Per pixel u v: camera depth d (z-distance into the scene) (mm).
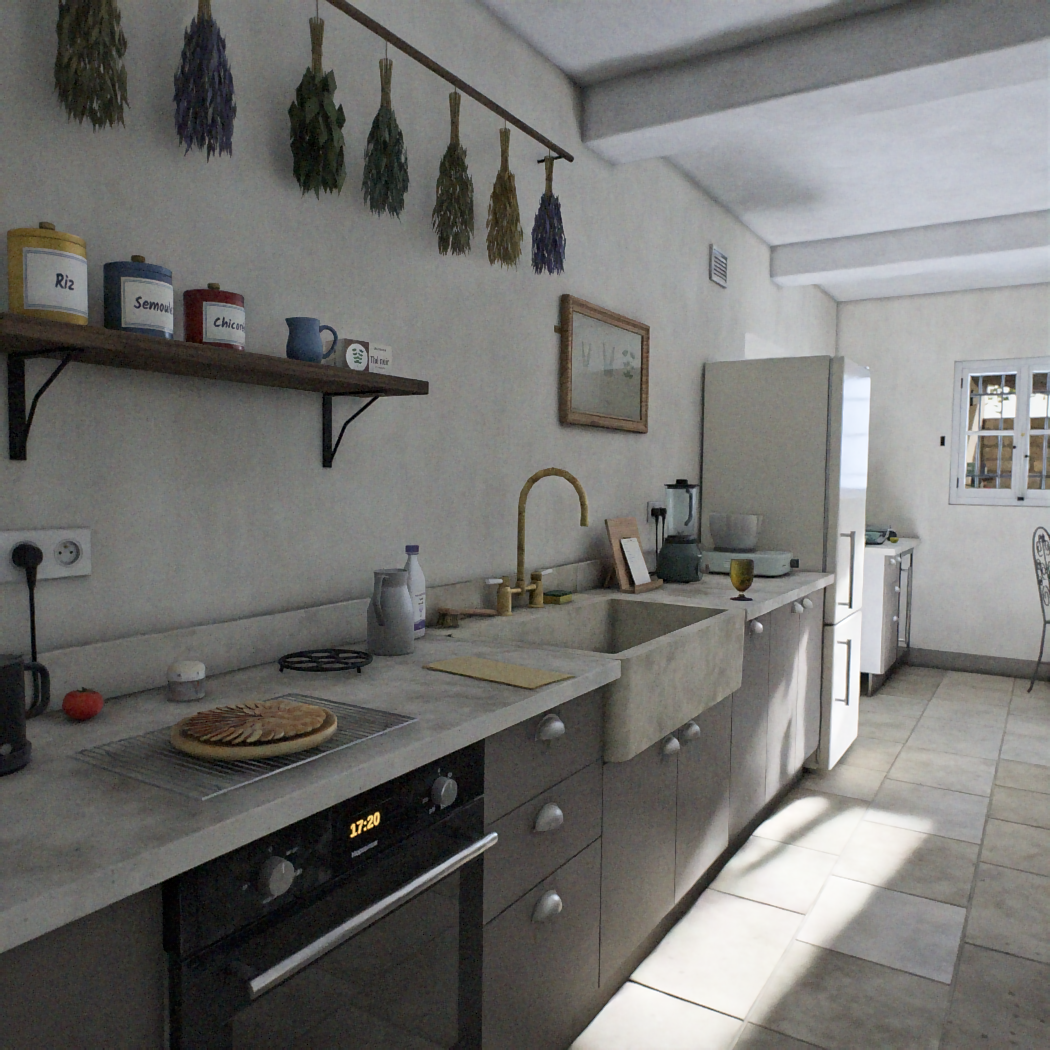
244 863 1014
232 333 1515
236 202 1694
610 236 3089
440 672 1719
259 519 1777
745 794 2821
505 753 1546
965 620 5881
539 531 2749
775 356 5304
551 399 2779
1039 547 5630
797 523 3745
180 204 1587
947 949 2384
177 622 1620
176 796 1042
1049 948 2394
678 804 2300
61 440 1416
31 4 1346
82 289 1287
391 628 1865
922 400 5965
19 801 1020
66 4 1315
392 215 1969
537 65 2621
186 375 1603
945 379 5883
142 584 1554
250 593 1765
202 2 1506
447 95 2251
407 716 1338
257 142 1732
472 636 2110
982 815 3348
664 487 3615
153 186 1539
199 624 1662
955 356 5844
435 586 2287
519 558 2508
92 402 1459
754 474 3837
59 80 1320
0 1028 807
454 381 2329
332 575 1964
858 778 3747
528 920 1642
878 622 5123
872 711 4845
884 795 3548
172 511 1600
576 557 2971
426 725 1352
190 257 1610
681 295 3686
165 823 961
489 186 2431
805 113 2625
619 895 1998
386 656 1864
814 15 2401
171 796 1042
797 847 3035
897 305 6024
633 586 3016
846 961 2317
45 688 1185
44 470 1394
